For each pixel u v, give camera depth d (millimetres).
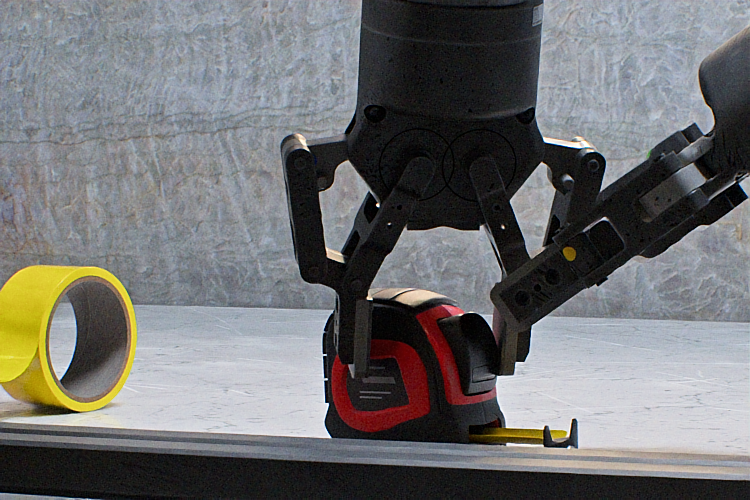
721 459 542
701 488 515
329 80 1714
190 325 1498
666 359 1262
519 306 728
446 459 537
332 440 572
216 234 1753
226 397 1010
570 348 1336
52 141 1780
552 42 1666
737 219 1646
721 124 694
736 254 1649
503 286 736
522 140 756
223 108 1739
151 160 1760
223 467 545
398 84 721
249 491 544
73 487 557
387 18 715
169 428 881
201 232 1756
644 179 678
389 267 1720
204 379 1098
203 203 1753
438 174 755
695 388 1085
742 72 691
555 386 1086
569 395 1041
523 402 1006
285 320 1563
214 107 1741
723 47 710
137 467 551
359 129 744
